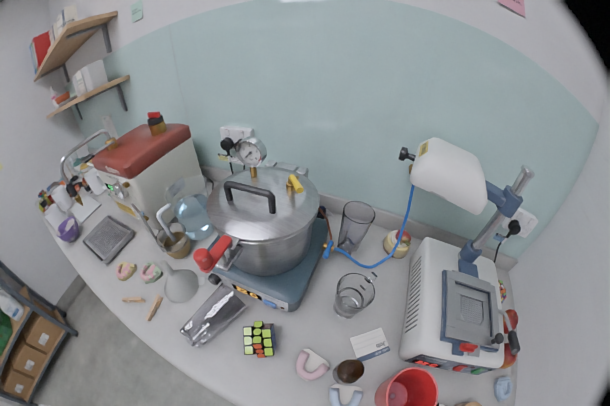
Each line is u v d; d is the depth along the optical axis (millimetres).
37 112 688
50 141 876
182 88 580
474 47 207
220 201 396
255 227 353
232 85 519
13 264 755
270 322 457
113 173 501
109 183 575
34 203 884
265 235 348
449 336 286
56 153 956
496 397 243
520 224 362
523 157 281
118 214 724
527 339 282
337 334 431
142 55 516
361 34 311
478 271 388
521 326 329
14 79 391
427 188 322
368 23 286
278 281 445
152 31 441
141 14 387
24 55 361
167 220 649
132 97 683
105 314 1285
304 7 305
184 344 418
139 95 663
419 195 517
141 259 577
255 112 559
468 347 254
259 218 361
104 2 338
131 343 1161
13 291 614
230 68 481
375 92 393
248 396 348
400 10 234
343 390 338
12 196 693
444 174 292
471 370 282
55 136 901
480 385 284
